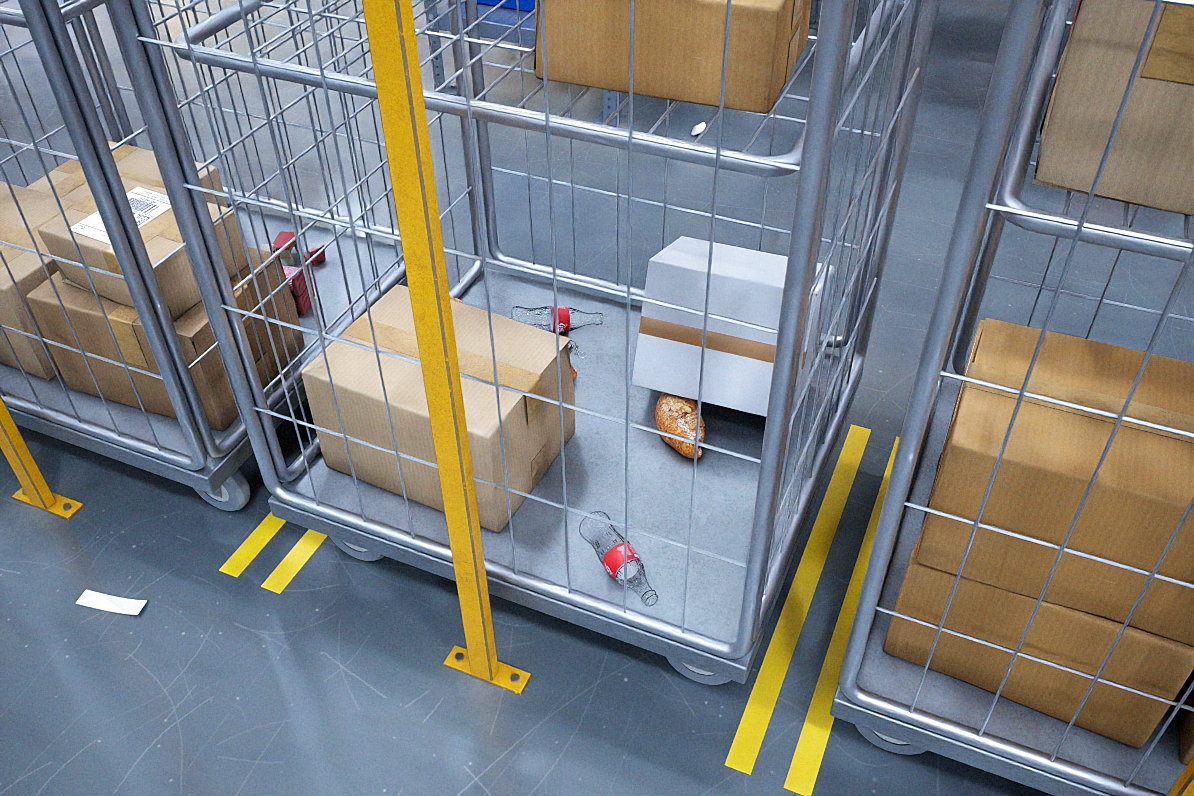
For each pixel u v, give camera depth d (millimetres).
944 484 1205
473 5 1786
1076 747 1344
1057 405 1209
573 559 1584
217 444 1779
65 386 1896
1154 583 1172
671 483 1700
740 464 1731
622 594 1534
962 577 1294
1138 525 1131
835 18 833
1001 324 1327
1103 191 924
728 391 1722
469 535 1407
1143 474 1126
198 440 1673
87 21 2180
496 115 1063
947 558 1277
